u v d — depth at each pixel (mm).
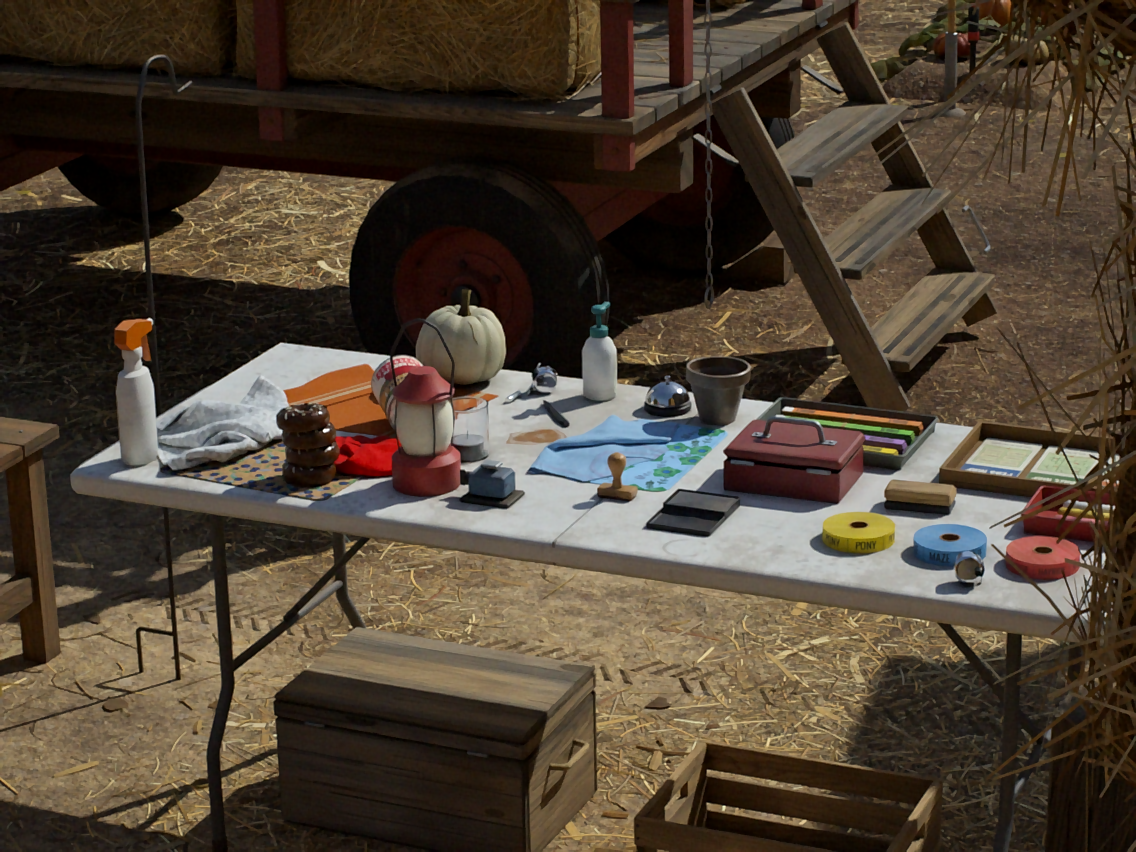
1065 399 7304
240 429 4889
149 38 7144
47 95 7755
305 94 6933
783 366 7595
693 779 4983
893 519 4549
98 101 7694
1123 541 1607
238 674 5815
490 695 5088
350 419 5047
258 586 6249
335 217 9083
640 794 5280
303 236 8883
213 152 8119
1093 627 1604
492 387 5197
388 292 7129
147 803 5279
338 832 5160
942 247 7790
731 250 8296
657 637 5950
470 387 5200
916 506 4574
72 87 7199
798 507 4607
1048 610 4194
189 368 7682
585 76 6870
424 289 7163
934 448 4851
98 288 8407
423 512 4619
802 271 7064
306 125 7040
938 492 4558
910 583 4302
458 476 4713
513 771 4953
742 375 4938
